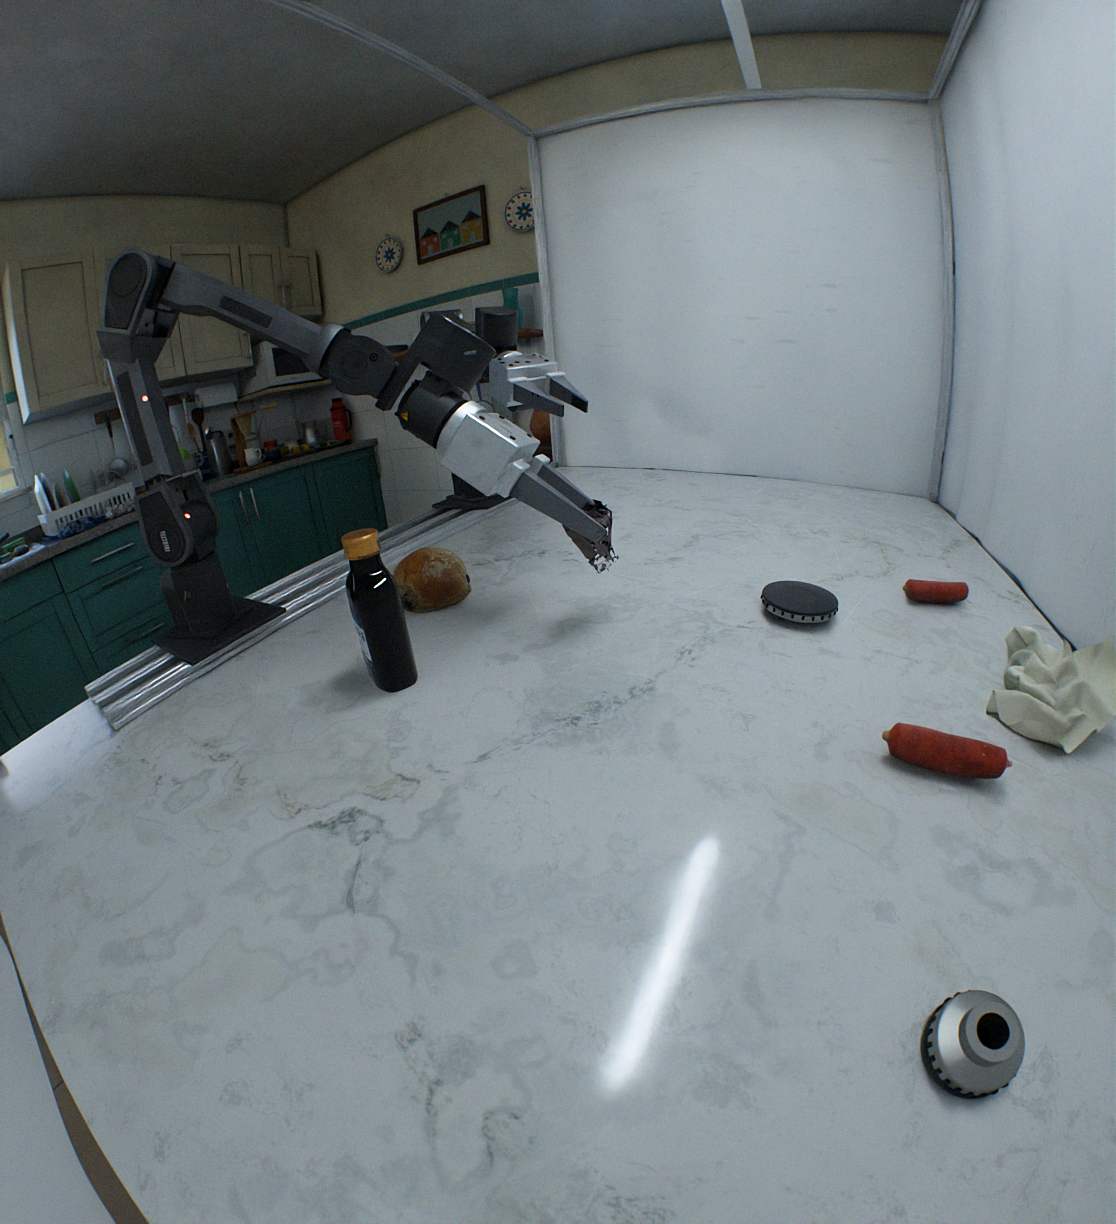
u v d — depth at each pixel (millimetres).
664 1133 127
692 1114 132
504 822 287
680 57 1088
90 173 1058
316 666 471
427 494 2716
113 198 1323
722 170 821
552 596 576
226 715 401
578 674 427
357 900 238
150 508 414
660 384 1174
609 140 881
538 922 224
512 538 792
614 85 1258
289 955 204
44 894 208
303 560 2467
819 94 597
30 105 526
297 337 386
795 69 945
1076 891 160
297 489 2342
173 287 333
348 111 1378
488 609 558
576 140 913
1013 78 232
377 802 305
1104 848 172
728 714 359
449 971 201
